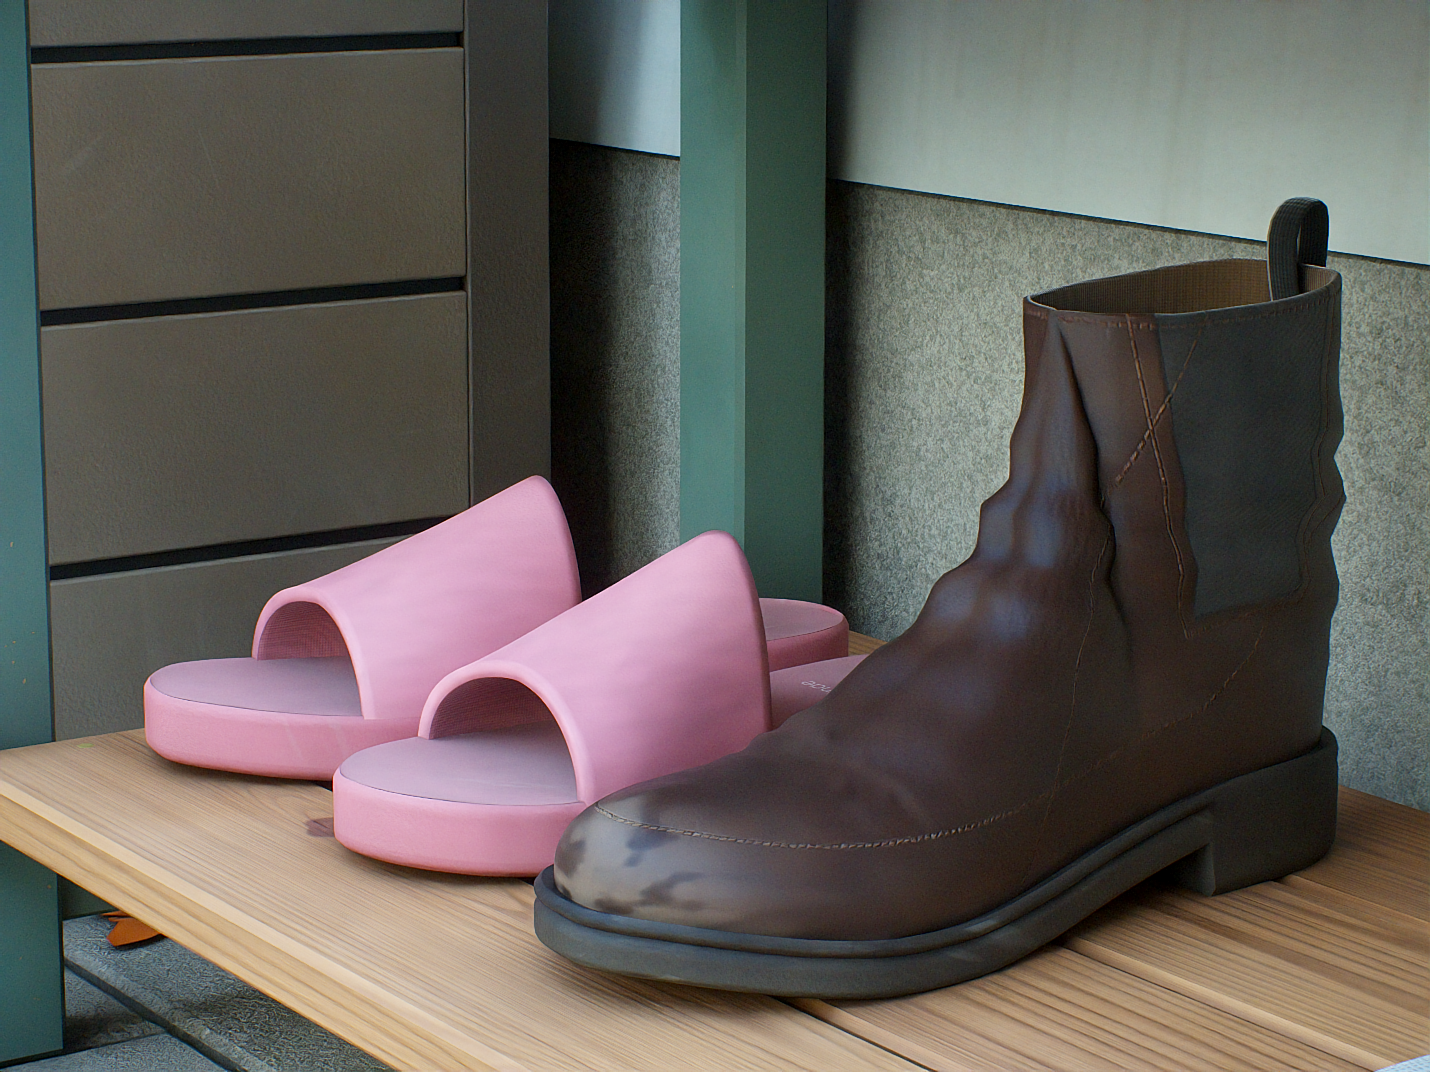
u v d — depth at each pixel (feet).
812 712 3.464
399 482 4.986
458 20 4.915
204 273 4.758
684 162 4.711
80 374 4.679
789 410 4.720
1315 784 3.668
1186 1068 3.101
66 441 4.684
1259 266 3.722
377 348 4.930
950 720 3.375
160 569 4.797
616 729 3.674
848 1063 3.111
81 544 4.722
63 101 4.601
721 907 3.219
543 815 3.606
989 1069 3.097
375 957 3.393
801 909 3.232
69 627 4.732
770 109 4.620
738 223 4.630
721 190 4.648
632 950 3.215
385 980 3.327
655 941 3.215
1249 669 3.578
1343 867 3.691
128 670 4.793
